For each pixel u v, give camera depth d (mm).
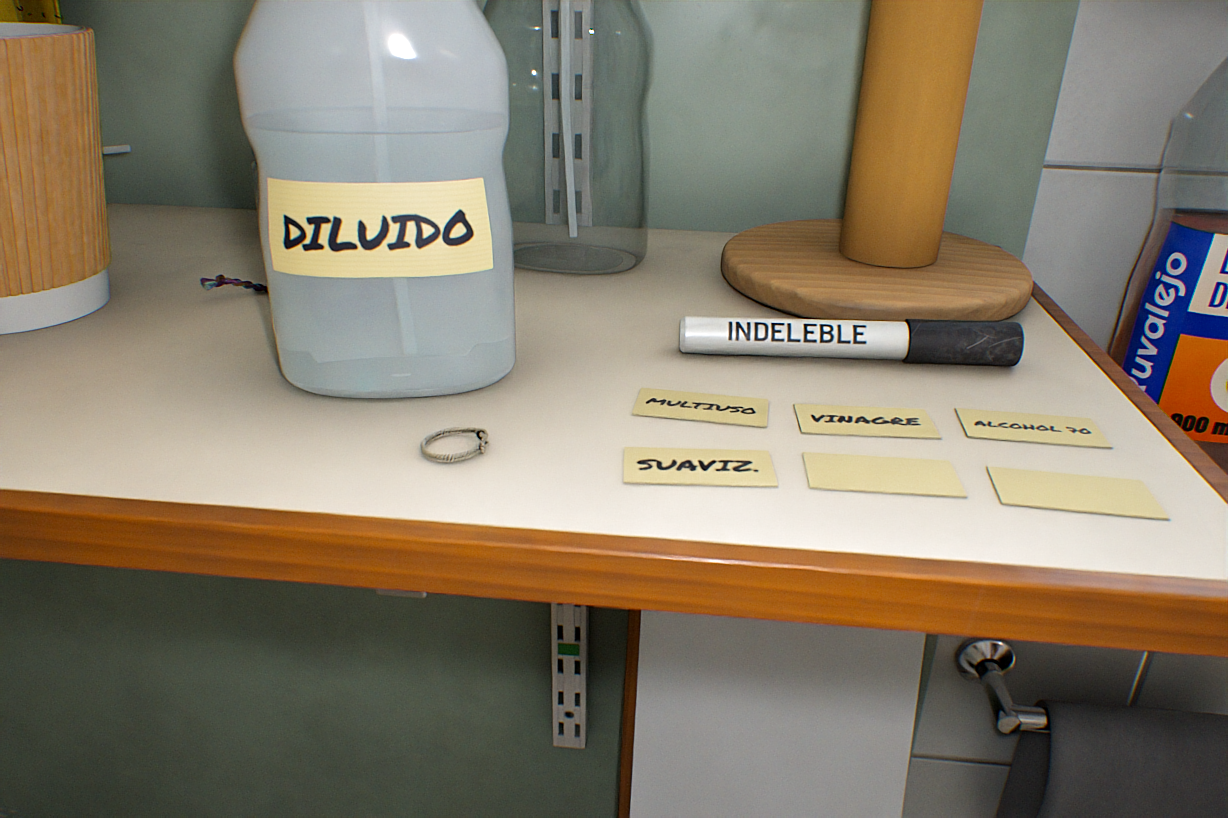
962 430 309
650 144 534
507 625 702
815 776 643
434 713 750
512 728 749
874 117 403
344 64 531
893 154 403
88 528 254
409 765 780
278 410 311
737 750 644
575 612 670
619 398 326
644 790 659
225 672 753
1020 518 260
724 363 357
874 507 263
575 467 280
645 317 402
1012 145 514
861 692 625
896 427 308
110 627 744
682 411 316
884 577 235
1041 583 232
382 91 301
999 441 303
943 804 738
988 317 395
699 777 652
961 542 248
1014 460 291
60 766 825
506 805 790
